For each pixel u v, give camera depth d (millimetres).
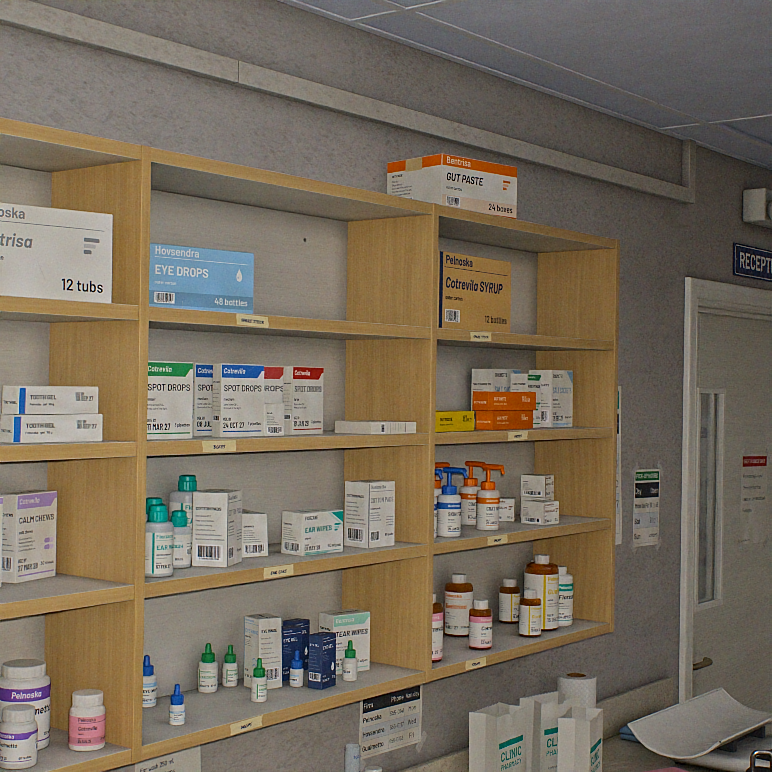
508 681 3122
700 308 3978
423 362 2512
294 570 2214
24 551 1955
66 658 2041
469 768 2888
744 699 4360
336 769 2640
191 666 2319
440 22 2611
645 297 3629
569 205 3310
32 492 1983
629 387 3565
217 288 2102
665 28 2649
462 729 2977
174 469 2282
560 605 2998
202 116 2333
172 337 2274
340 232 2615
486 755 2871
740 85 3131
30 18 2020
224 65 2339
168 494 2272
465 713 2986
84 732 1924
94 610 2001
